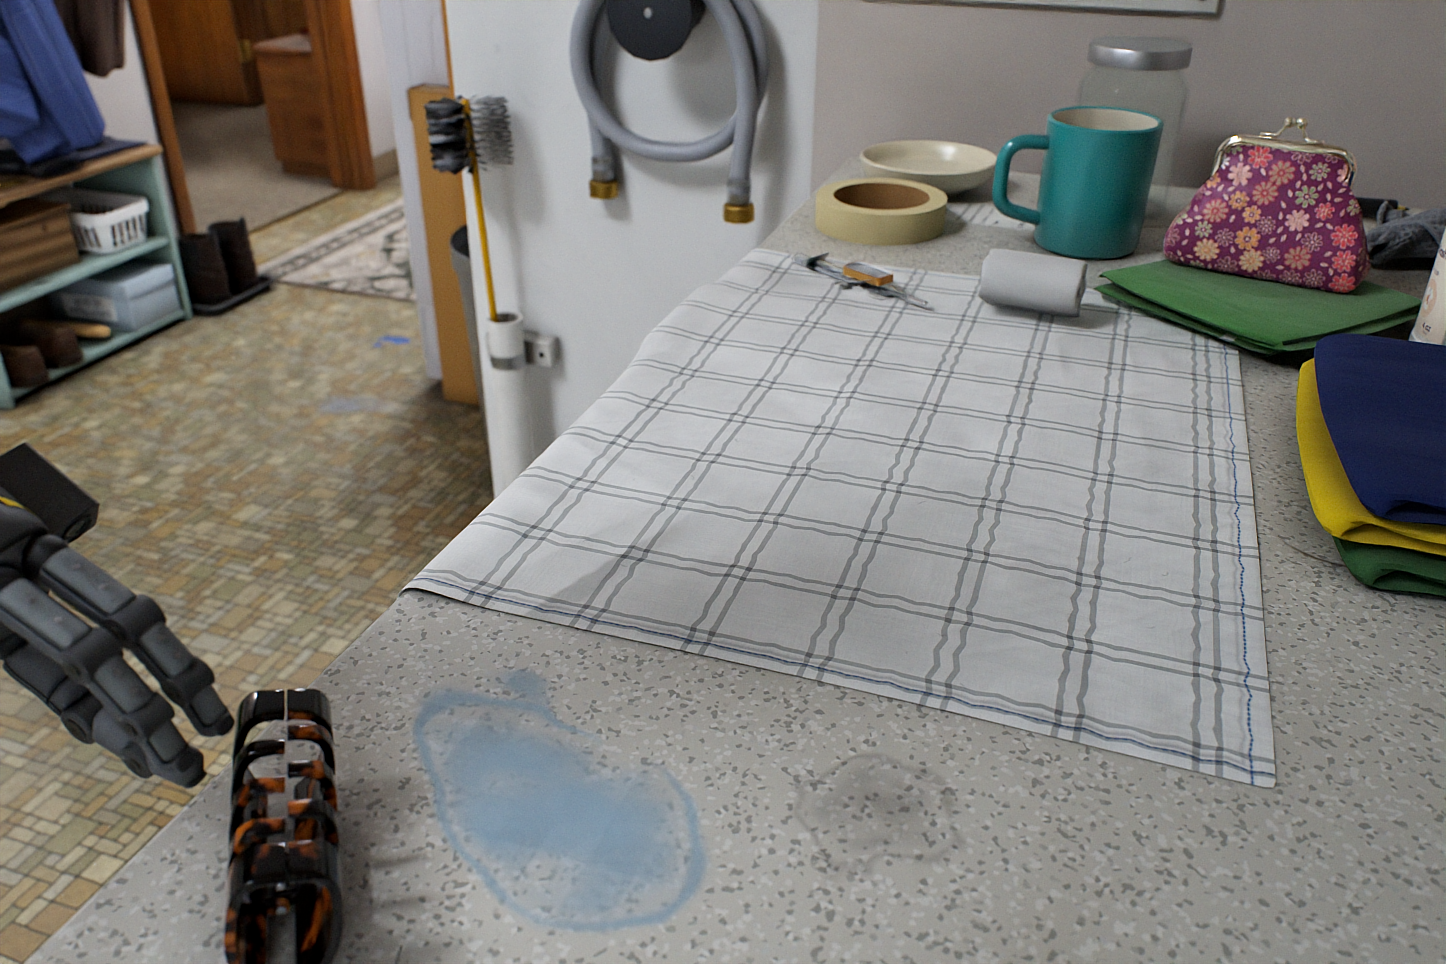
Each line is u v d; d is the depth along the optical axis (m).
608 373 1.462
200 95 5.336
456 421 2.552
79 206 2.958
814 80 1.212
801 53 1.204
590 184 1.314
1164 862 0.368
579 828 0.378
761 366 0.699
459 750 0.409
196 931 0.343
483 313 1.483
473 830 0.377
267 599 1.966
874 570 0.508
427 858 0.368
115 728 0.356
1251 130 1.061
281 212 3.897
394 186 4.183
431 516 2.204
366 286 3.264
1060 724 0.423
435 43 2.305
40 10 2.443
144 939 0.341
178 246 3.053
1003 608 0.483
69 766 1.618
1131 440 0.618
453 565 0.506
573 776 0.400
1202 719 0.426
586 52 1.233
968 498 0.562
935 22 1.109
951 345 0.728
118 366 2.798
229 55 5.210
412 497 2.265
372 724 0.422
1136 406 0.653
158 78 3.168
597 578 0.503
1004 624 0.474
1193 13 1.035
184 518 2.192
